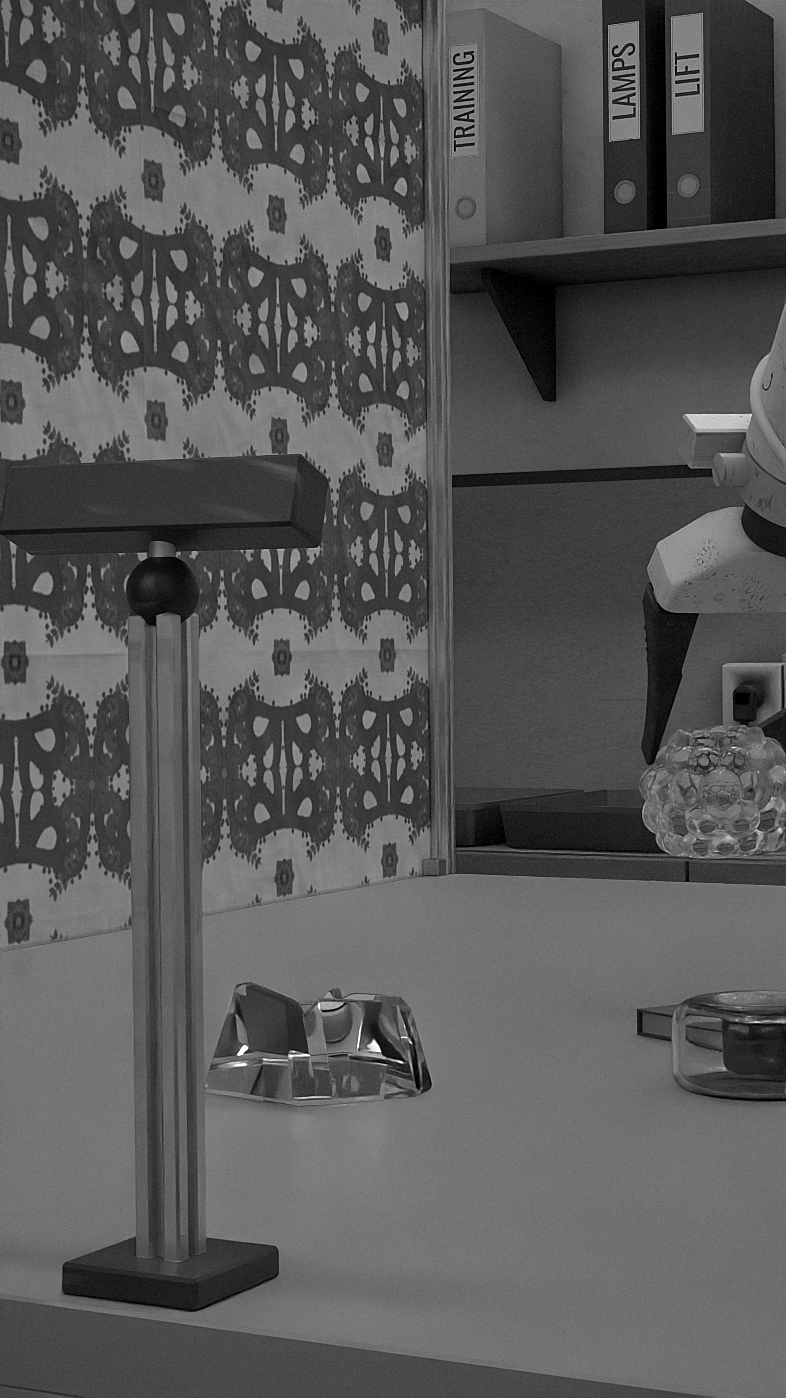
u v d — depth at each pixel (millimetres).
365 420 2565
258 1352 906
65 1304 947
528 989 1790
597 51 3606
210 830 2315
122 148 2191
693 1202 1105
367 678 2570
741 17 3364
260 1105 1349
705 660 3553
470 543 3716
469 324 3709
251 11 2374
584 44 3615
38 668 2087
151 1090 963
